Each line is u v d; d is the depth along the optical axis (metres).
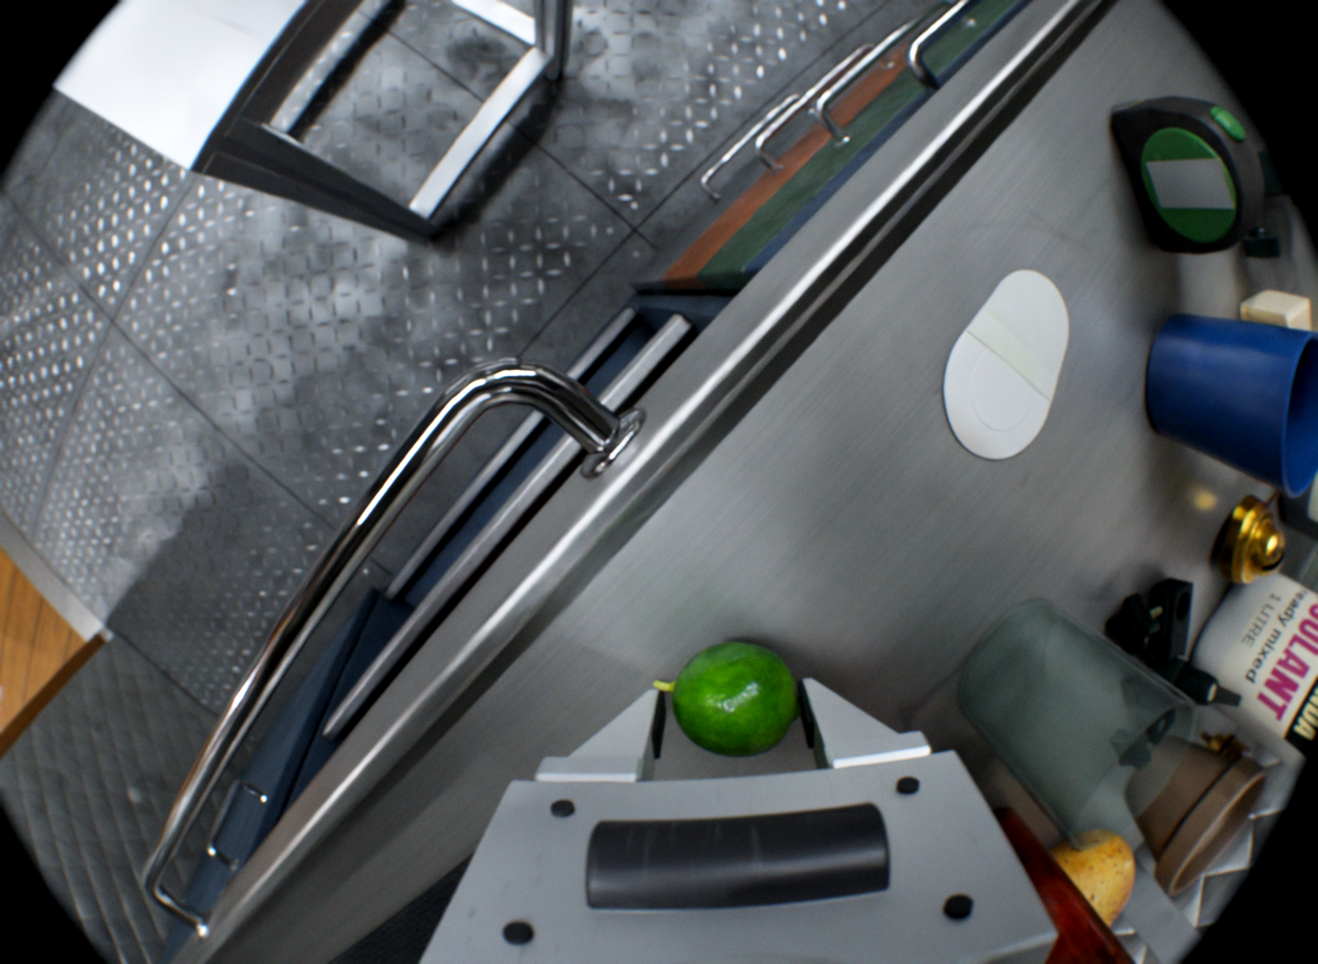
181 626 1.087
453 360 1.027
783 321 0.188
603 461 0.209
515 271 0.998
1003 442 0.226
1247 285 0.228
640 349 0.970
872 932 0.091
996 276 0.207
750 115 0.964
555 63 0.804
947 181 0.194
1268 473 0.164
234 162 0.282
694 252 0.592
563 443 0.585
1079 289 0.214
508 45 0.870
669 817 0.138
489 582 0.236
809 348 0.206
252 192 0.874
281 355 0.974
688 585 0.226
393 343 1.002
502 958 0.094
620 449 0.207
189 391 0.958
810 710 0.201
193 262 0.889
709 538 0.222
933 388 0.217
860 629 0.244
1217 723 0.355
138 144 0.785
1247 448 0.172
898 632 0.248
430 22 0.832
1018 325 0.211
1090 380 0.227
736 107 0.957
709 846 0.112
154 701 1.027
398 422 1.043
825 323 0.205
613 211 0.991
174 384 0.948
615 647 0.230
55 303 0.837
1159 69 0.184
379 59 0.840
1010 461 0.232
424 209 0.820
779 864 0.106
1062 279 0.211
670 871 0.109
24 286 0.802
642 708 0.214
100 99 0.211
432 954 0.093
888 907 0.096
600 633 0.227
